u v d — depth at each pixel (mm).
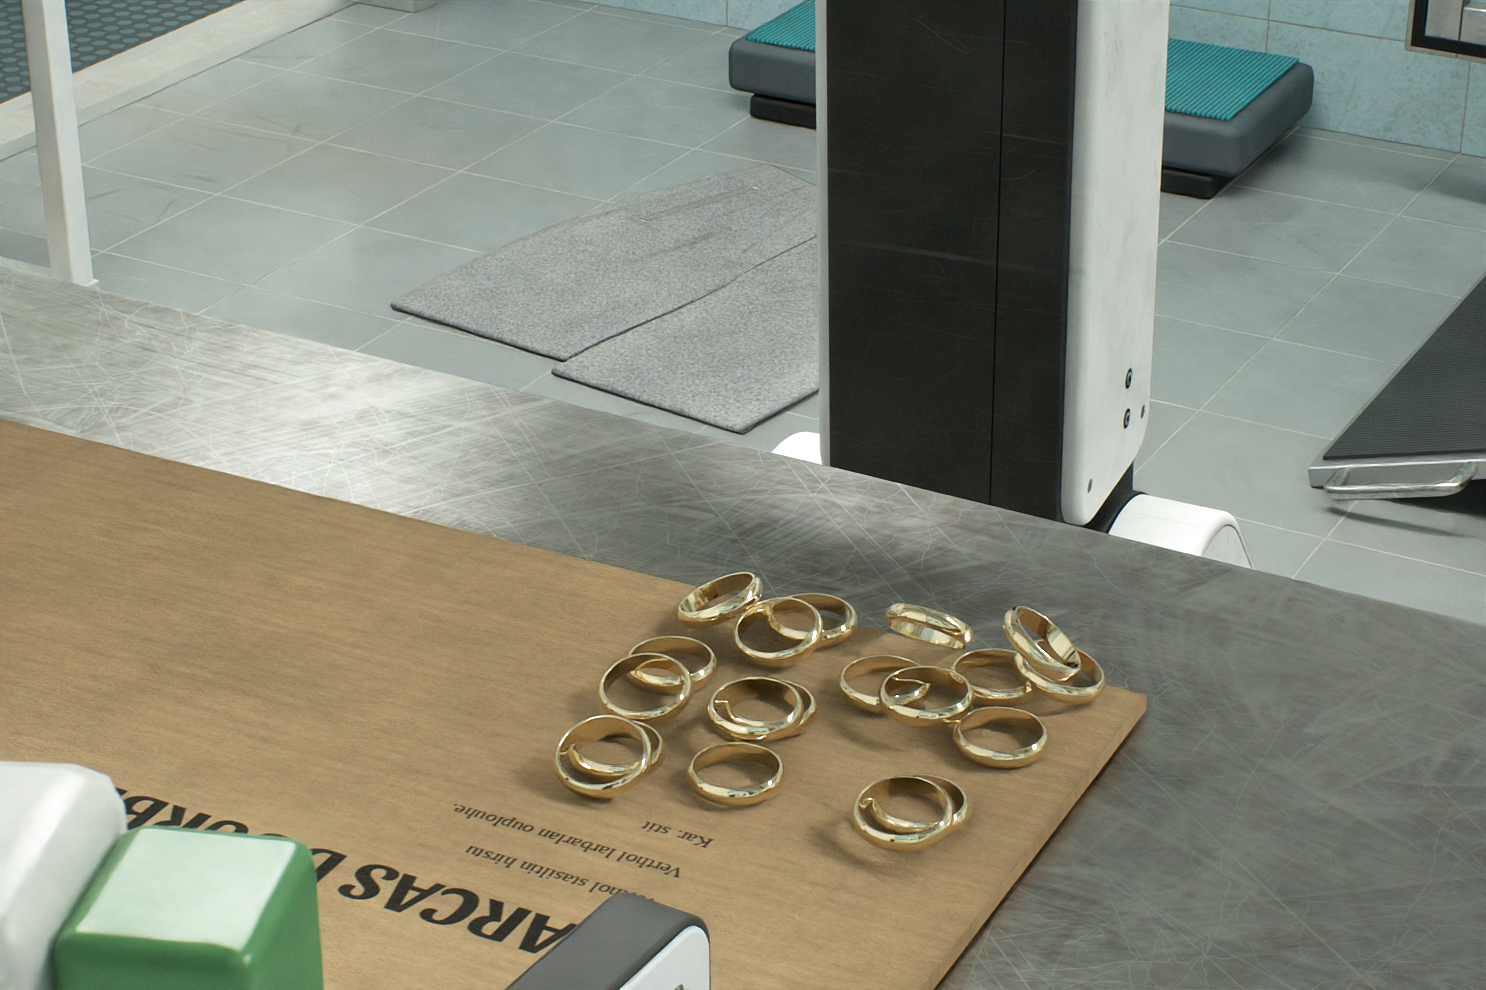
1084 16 1093
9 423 776
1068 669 642
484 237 3367
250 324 3149
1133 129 1160
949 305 1165
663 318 3143
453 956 566
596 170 3557
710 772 624
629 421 789
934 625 662
